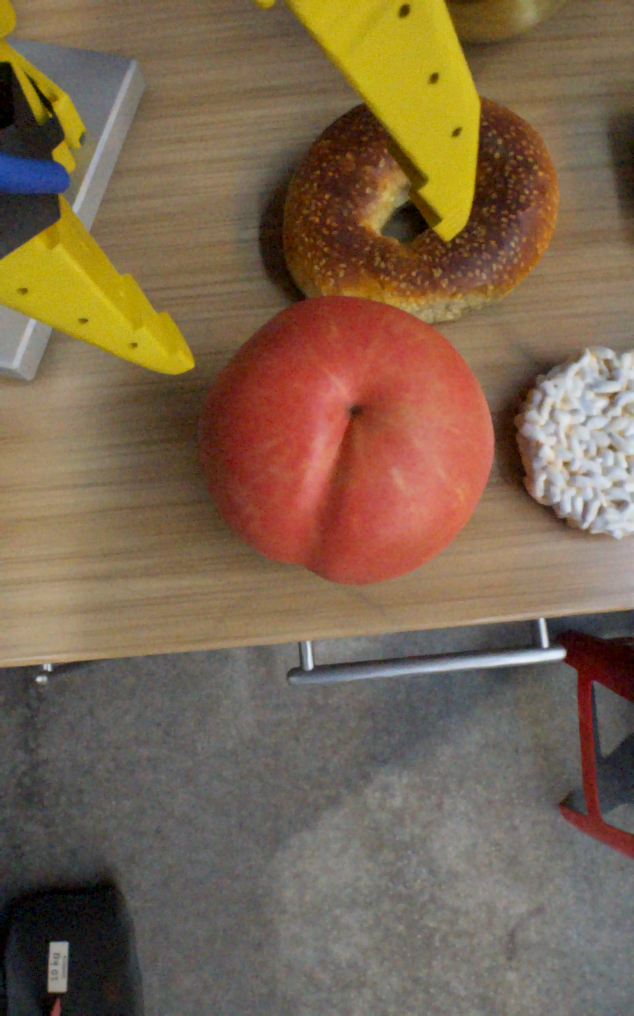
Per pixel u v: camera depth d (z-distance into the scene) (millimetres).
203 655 1015
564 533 191
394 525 124
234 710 995
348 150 194
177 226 219
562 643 971
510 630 1008
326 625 187
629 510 177
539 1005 886
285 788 966
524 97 227
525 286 210
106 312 83
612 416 186
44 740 994
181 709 998
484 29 206
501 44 233
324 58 234
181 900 935
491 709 982
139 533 195
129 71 219
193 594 190
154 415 204
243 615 188
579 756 962
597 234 213
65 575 193
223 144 226
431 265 186
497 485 195
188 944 921
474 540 191
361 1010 894
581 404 187
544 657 280
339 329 130
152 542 194
